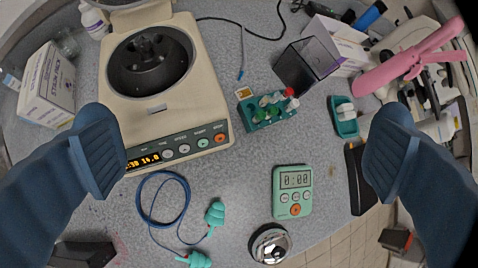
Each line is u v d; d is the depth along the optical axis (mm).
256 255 195
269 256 189
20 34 118
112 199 209
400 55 155
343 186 264
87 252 138
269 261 188
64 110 187
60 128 213
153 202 210
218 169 242
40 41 192
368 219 1210
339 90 310
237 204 235
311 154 267
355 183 247
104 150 74
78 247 150
